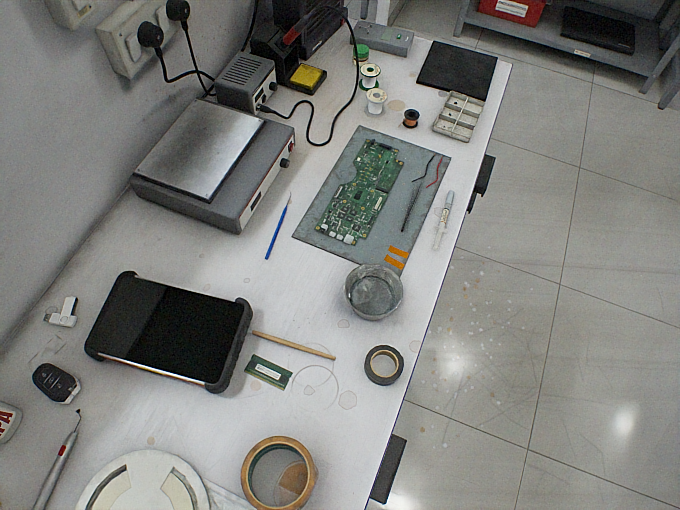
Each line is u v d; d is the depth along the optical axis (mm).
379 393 668
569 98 2125
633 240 1728
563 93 2141
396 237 800
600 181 1872
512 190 1832
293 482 604
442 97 988
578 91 2153
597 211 1793
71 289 737
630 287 1625
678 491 1282
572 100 2118
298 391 666
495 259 1669
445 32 2348
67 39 605
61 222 717
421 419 1379
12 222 627
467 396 1417
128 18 651
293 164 881
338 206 827
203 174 779
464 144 920
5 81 542
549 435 1362
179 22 762
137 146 830
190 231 799
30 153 616
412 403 1404
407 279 763
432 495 1274
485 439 1353
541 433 1364
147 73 783
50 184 669
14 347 685
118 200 828
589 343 1513
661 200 1832
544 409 1401
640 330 1541
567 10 2242
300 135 919
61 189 693
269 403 656
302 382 673
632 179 1883
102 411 643
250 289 746
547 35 2173
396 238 799
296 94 979
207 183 770
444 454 1330
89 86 673
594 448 1344
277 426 641
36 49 566
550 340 1516
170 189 772
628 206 1811
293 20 955
